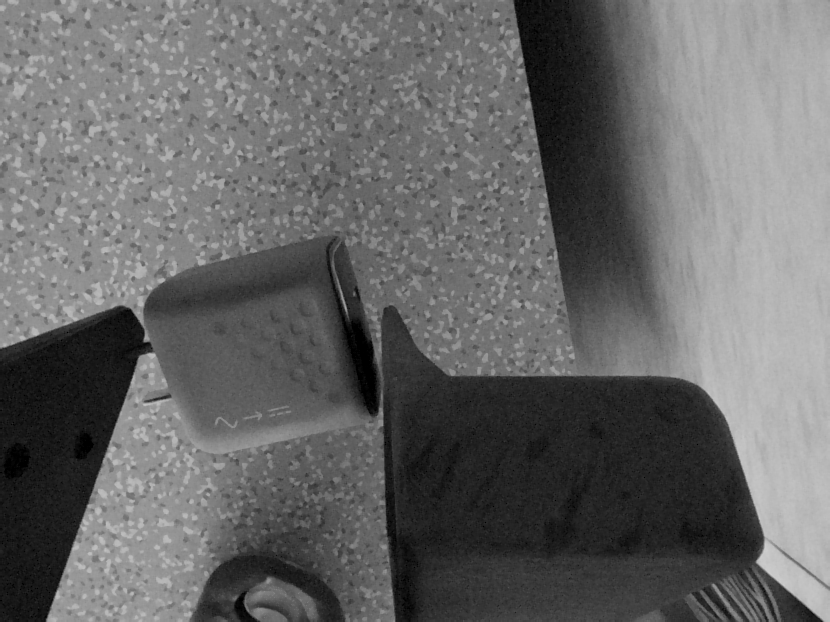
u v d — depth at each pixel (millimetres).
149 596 271
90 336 129
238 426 136
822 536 215
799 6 173
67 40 239
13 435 106
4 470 104
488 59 247
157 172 247
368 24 243
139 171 247
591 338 433
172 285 131
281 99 246
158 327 129
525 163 253
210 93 244
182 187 249
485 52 246
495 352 263
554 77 394
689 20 229
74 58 240
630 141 302
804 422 211
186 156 247
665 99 259
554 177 439
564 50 366
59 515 121
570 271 449
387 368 101
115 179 247
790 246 199
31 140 244
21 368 107
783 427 224
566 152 402
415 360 103
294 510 269
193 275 133
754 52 197
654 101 269
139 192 248
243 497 267
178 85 243
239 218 251
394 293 258
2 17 237
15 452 105
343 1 242
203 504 267
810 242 189
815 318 194
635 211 314
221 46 242
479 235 256
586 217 390
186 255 252
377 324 259
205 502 267
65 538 123
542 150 455
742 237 225
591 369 448
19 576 109
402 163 251
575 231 418
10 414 105
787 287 205
